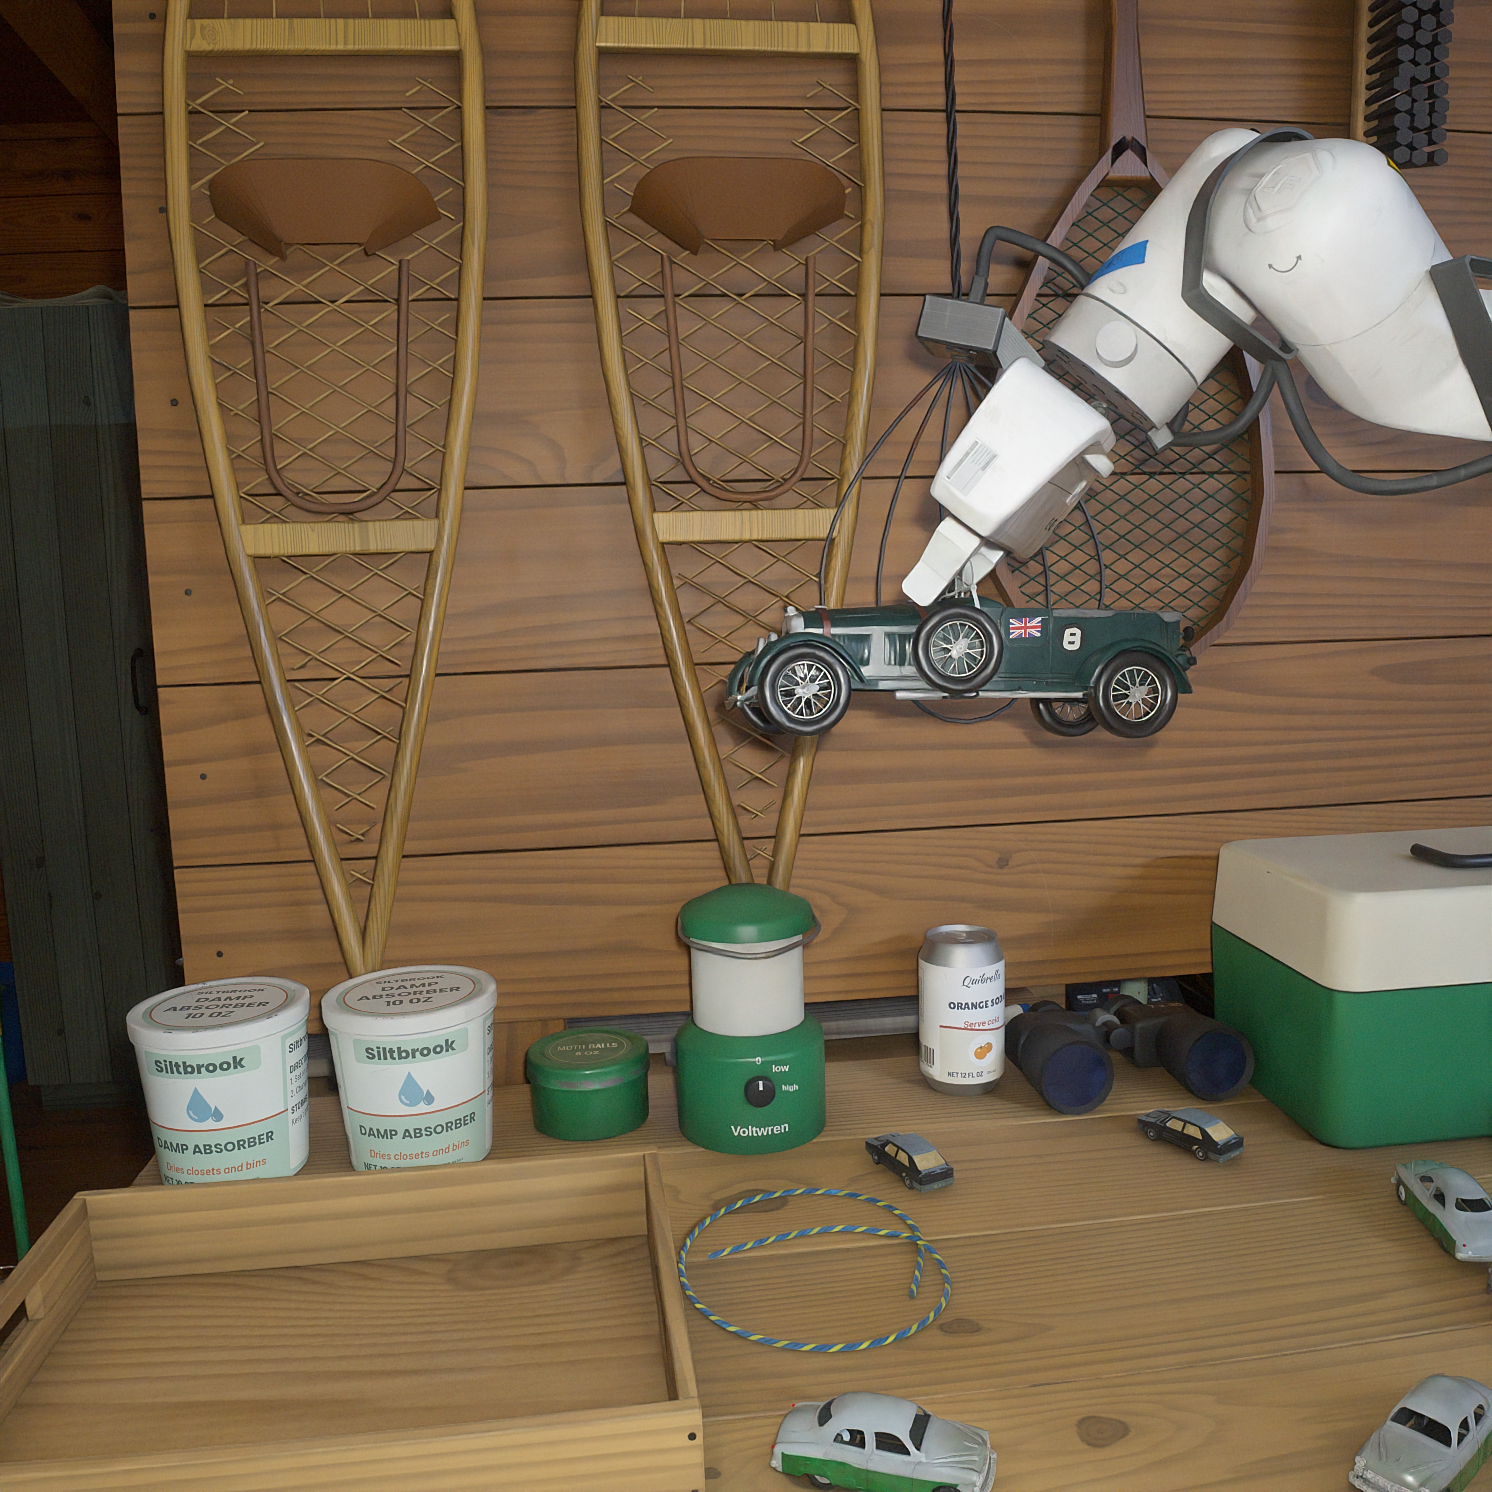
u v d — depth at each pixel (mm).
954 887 1008
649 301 926
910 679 609
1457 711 1040
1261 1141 831
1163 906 1030
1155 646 599
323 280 898
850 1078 973
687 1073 862
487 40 890
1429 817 1049
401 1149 805
